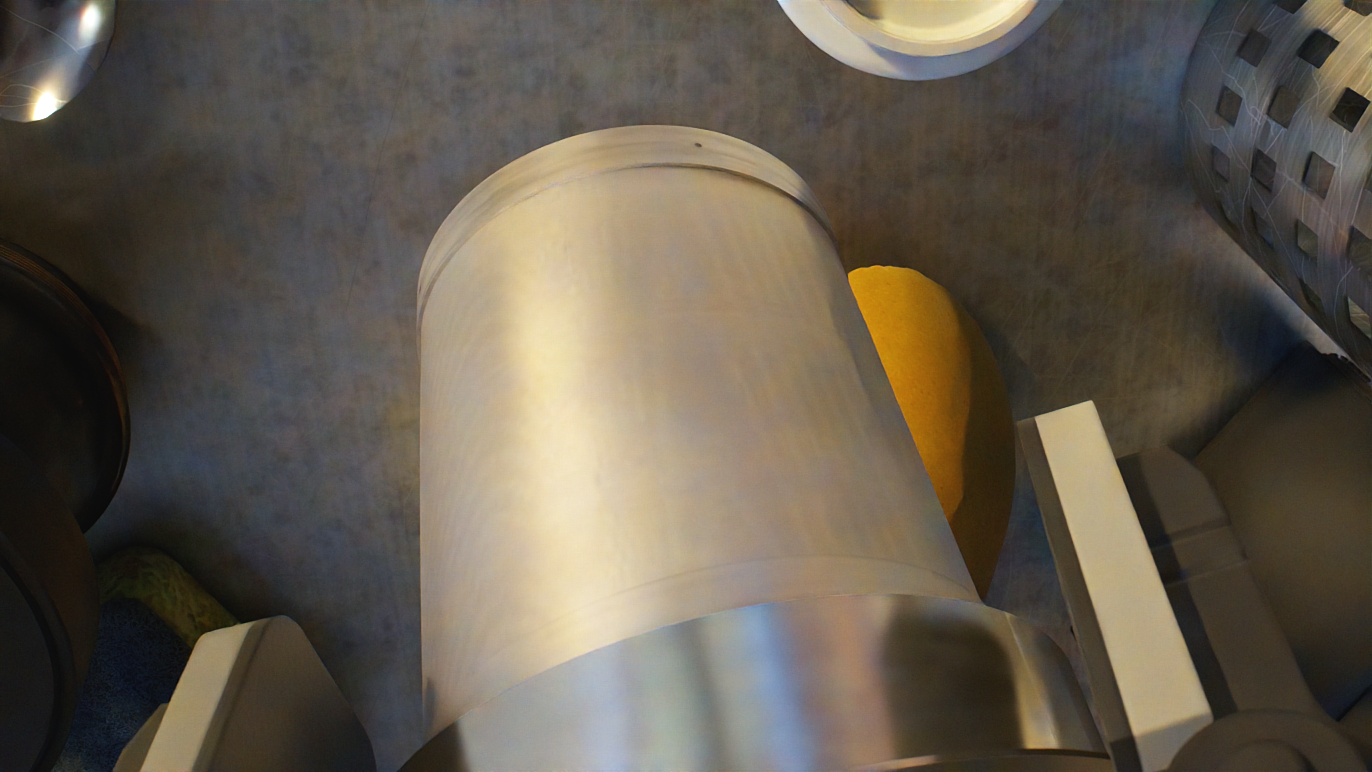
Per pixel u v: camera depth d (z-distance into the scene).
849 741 0.101
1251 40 0.370
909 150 0.349
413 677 0.351
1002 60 0.349
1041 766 0.102
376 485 0.330
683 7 0.317
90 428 0.270
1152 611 0.092
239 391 0.310
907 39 0.240
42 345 0.263
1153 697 0.085
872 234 0.353
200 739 0.098
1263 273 0.401
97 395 0.277
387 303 0.316
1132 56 0.361
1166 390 0.403
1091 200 0.372
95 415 0.274
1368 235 0.284
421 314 0.163
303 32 0.289
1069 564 0.098
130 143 0.284
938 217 0.358
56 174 0.280
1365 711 0.316
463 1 0.299
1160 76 0.366
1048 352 0.384
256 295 0.304
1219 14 0.359
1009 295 0.373
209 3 0.281
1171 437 0.410
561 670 0.105
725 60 0.324
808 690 0.104
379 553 0.336
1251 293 0.402
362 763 0.118
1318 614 0.340
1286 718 0.080
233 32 0.284
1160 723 0.083
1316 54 0.379
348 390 0.319
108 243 0.289
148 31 0.278
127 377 0.300
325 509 0.327
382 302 0.315
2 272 0.263
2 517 0.208
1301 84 0.318
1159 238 0.384
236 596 0.326
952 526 0.324
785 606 0.110
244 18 0.284
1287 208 0.315
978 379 0.346
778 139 0.336
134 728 0.298
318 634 0.338
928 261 0.361
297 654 0.113
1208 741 0.080
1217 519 0.104
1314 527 0.358
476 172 0.313
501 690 0.113
